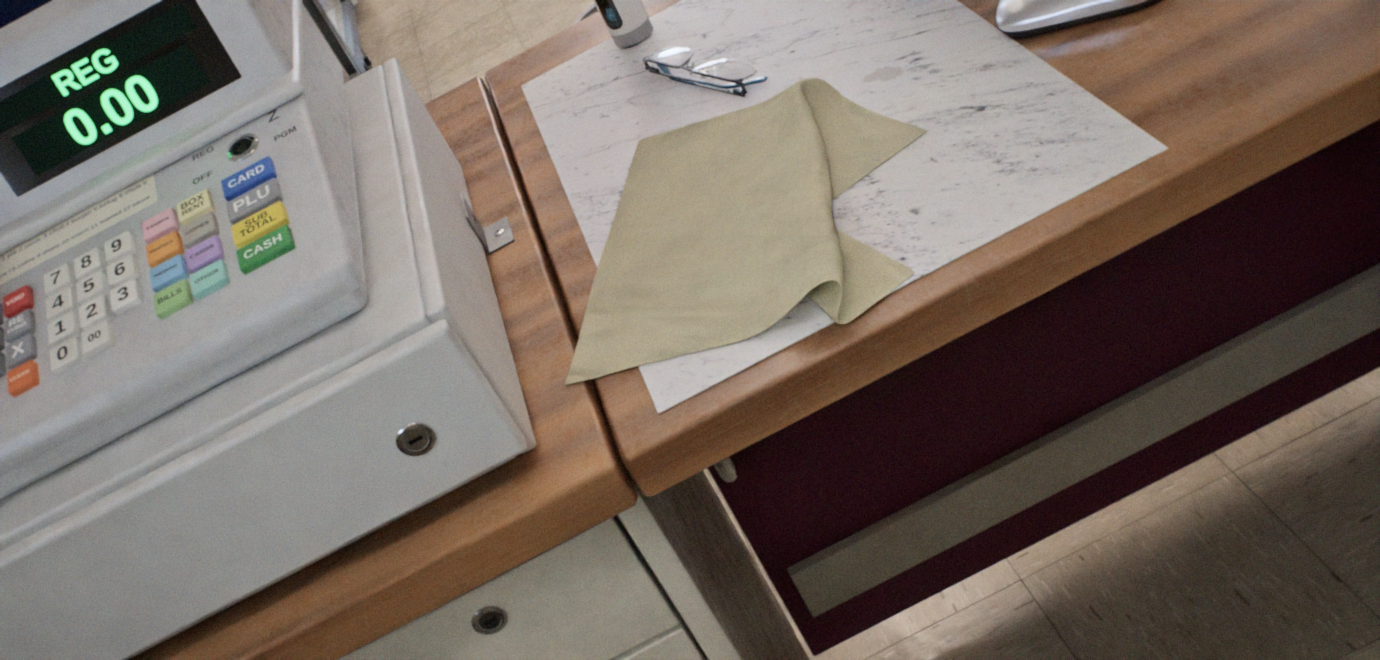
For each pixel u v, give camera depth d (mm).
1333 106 733
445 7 4517
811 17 1066
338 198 763
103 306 756
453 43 4213
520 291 931
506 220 1018
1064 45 878
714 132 984
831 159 887
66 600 732
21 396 743
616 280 884
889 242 790
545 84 1188
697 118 1015
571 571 799
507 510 751
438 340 705
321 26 3323
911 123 881
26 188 823
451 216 907
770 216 836
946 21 967
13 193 824
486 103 1218
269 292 726
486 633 806
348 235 740
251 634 763
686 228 897
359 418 717
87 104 813
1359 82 730
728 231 857
